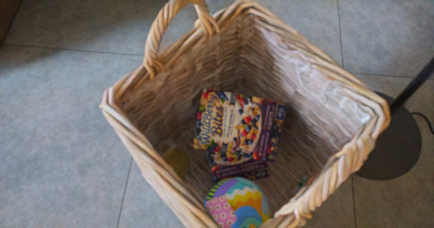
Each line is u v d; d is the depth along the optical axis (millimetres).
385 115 590
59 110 1032
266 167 864
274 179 914
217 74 858
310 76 695
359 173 929
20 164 954
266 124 809
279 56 760
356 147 450
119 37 1160
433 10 1219
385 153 951
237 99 806
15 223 882
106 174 942
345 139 738
